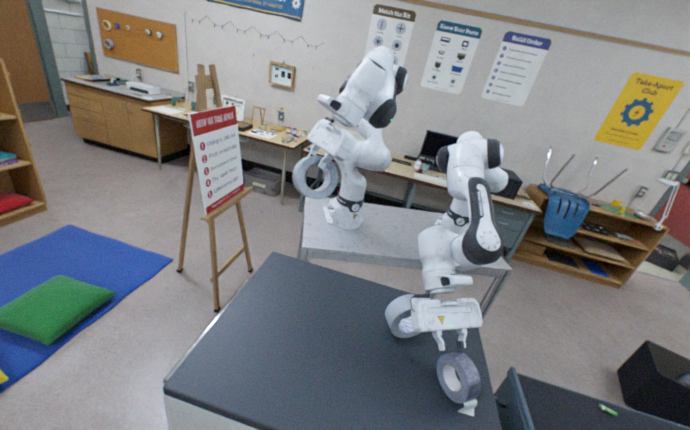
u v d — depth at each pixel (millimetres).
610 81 2903
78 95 3639
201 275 2310
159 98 3592
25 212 2482
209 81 1639
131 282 2112
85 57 4987
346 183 1284
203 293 2160
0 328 1633
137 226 2681
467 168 903
